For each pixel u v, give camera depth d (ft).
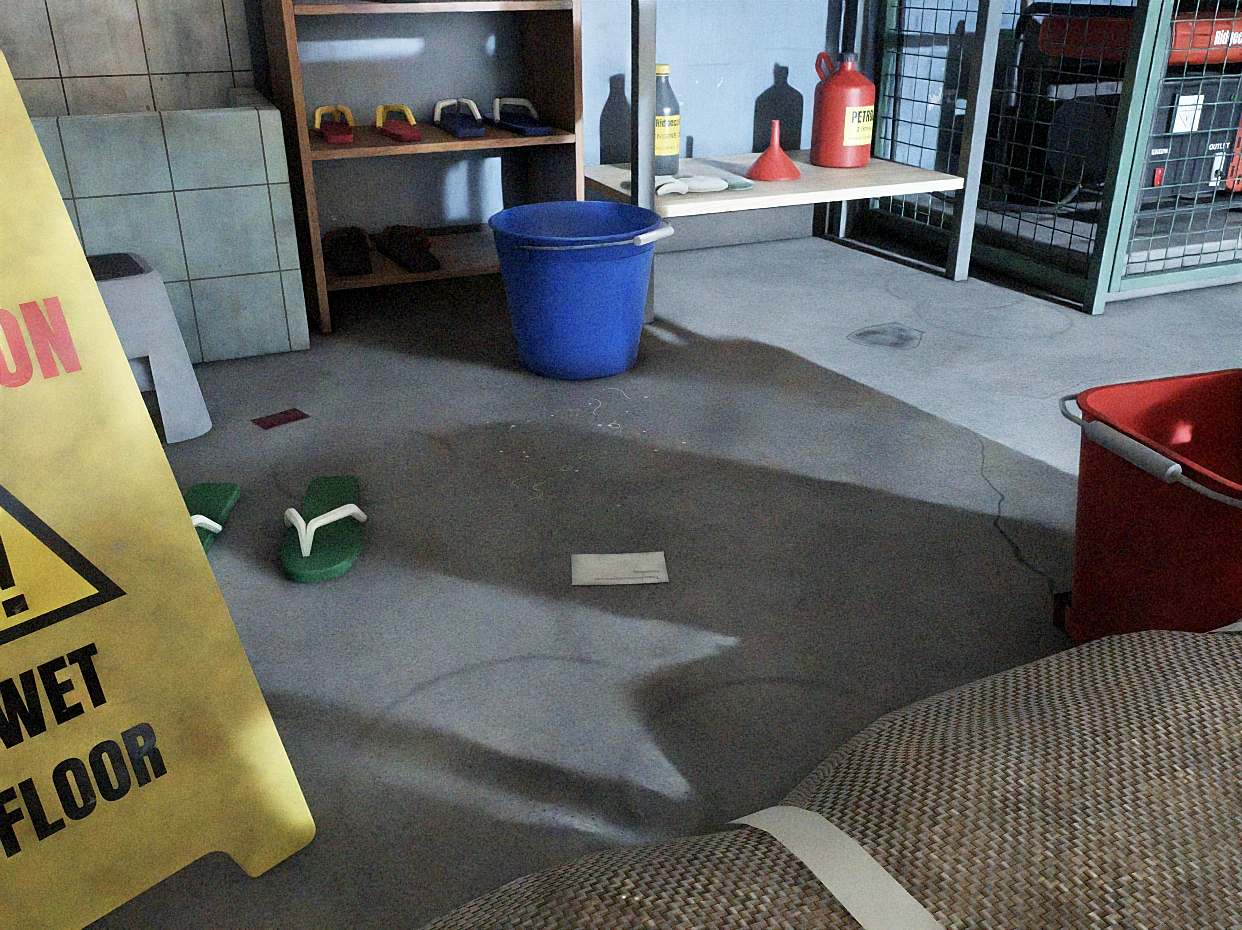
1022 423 5.468
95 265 5.236
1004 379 6.038
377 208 7.664
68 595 2.420
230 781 2.704
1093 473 3.416
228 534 4.436
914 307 7.286
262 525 4.506
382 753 3.210
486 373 6.150
